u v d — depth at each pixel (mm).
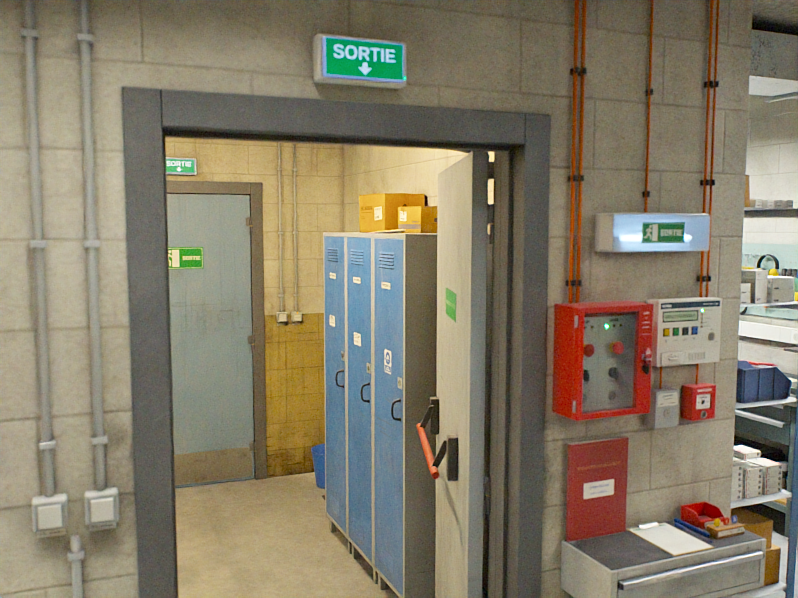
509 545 2291
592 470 2308
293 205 5532
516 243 2194
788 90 4083
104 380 1775
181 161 5151
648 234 2231
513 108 2124
